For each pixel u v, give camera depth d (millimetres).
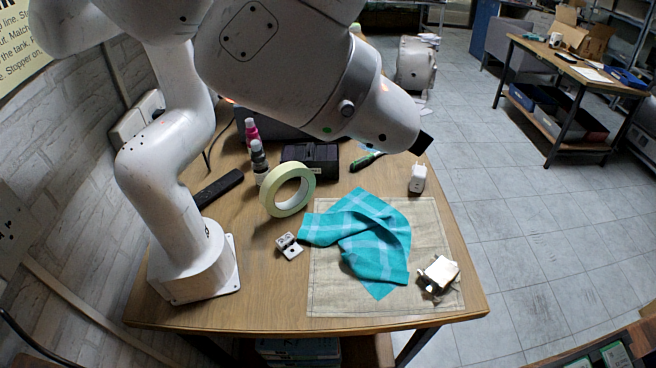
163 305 431
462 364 970
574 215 1511
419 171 608
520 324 1064
